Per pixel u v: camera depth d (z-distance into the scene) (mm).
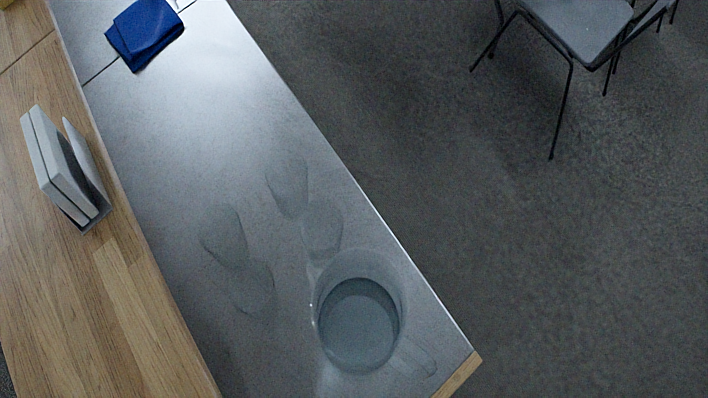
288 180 826
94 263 621
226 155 848
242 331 733
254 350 722
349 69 2018
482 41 2062
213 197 818
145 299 601
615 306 1612
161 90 907
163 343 580
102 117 890
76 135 644
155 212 811
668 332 1564
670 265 1658
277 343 725
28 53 771
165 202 818
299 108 879
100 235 636
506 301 1639
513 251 1705
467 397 1525
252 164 840
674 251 1678
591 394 1505
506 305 1633
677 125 1890
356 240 783
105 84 920
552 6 1554
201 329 735
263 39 2095
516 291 1650
